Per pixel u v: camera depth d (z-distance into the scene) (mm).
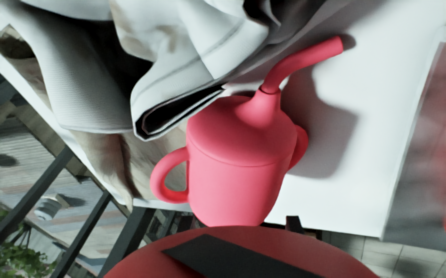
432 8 149
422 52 164
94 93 150
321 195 280
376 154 225
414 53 165
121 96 165
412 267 2032
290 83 198
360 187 257
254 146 168
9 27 220
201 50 120
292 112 215
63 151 427
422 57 166
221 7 90
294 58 165
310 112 211
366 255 2083
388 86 182
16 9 155
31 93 281
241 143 169
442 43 147
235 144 168
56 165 409
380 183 247
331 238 2040
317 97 201
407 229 262
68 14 154
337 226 313
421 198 229
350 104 198
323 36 170
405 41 161
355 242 1995
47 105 256
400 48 165
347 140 222
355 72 181
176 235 70
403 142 203
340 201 280
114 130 152
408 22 155
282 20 122
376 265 2150
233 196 183
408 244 279
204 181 185
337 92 194
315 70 186
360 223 298
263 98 177
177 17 127
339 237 2002
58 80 146
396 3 150
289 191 289
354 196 269
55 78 146
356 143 222
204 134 174
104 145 286
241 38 114
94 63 159
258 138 172
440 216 238
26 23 152
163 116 154
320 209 298
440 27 154
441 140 186
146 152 303
